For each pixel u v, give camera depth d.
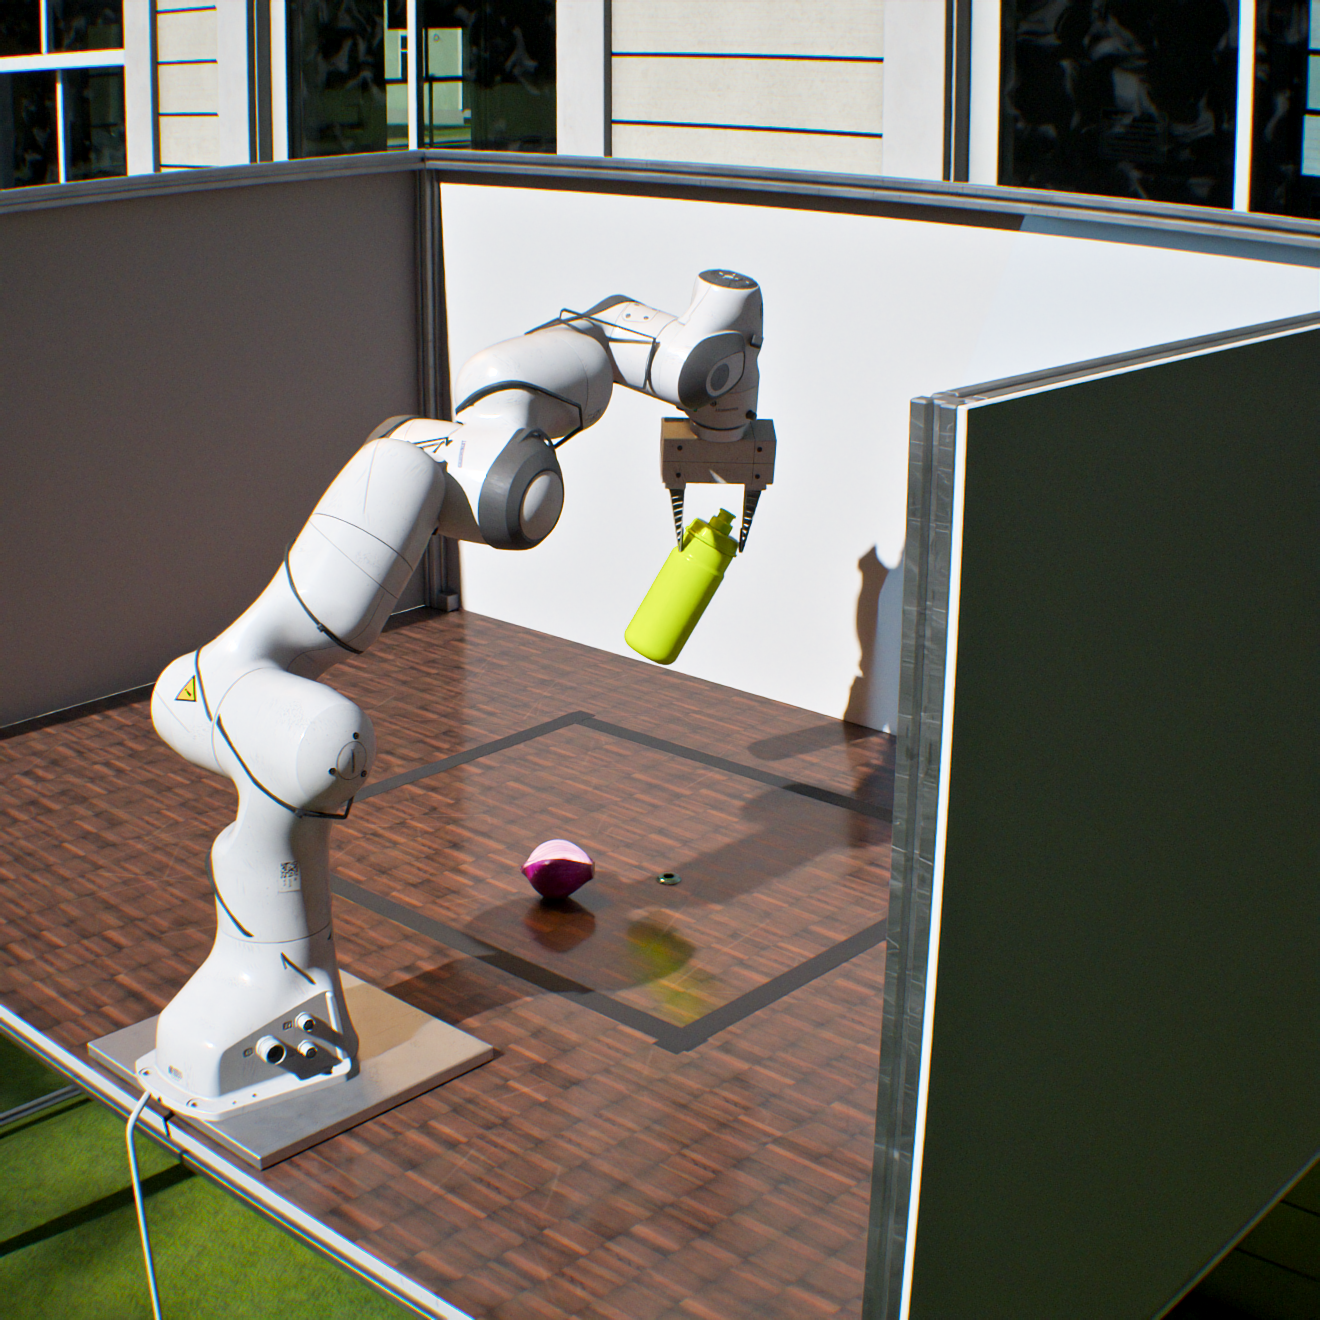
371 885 2.251
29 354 2.647
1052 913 1.160
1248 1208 1.581
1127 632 1.154
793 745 2.689
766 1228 1.595
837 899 2.217
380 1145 1.717
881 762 2.627
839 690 2.777
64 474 2.736
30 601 2.739
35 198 2.570
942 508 0.995
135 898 2.205
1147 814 1.231
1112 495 1.104
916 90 2.618
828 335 2.642
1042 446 1.033
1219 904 1.360
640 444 2.932
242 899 1.750
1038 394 1.019
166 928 2.133
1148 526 1.146
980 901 1.089
